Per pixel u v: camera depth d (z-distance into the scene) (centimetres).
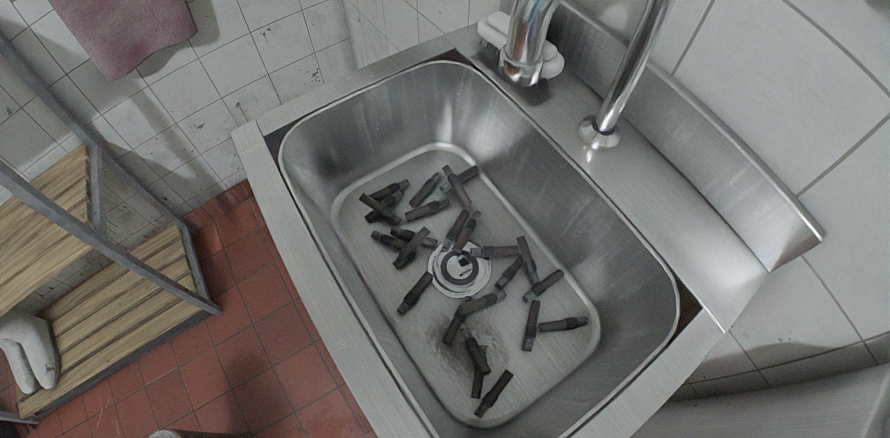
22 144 63.1
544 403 31.9
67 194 66.9
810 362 26.9
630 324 32.6
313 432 95.9
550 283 39.5
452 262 41.5
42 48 53.8
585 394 27.1
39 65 55.5
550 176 36.6
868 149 16.7
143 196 97.9
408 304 38.5
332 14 98.0
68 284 101.6
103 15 54.5
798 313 27.0
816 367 26.3
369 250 42.4
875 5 12.4
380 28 83.9
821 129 19.6
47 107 63.0
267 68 99.0
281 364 105.2
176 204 113.3
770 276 29.0
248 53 91.7
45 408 88.6
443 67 40.4
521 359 36.6
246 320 111.4
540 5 15.0
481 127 43.3
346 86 37.9
